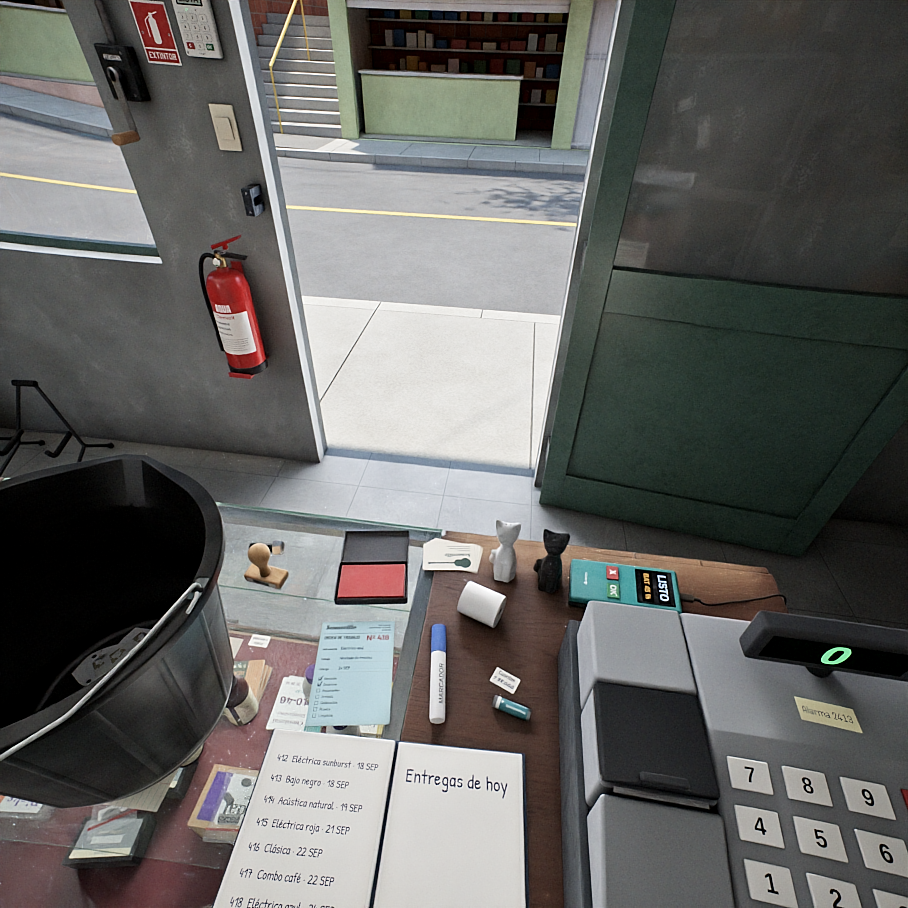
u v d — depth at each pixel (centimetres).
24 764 41.7
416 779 58.0
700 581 81.0
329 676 67.8
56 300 208.8
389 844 53.3
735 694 49.7
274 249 182.0
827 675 51.0
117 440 257.4
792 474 186.1
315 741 60.5
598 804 44.2
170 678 47.6
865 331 149.5
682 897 40.6
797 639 47.6
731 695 49.7
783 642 48.2
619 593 75.4
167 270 193.1
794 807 44.0
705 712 48.5
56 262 197.7
